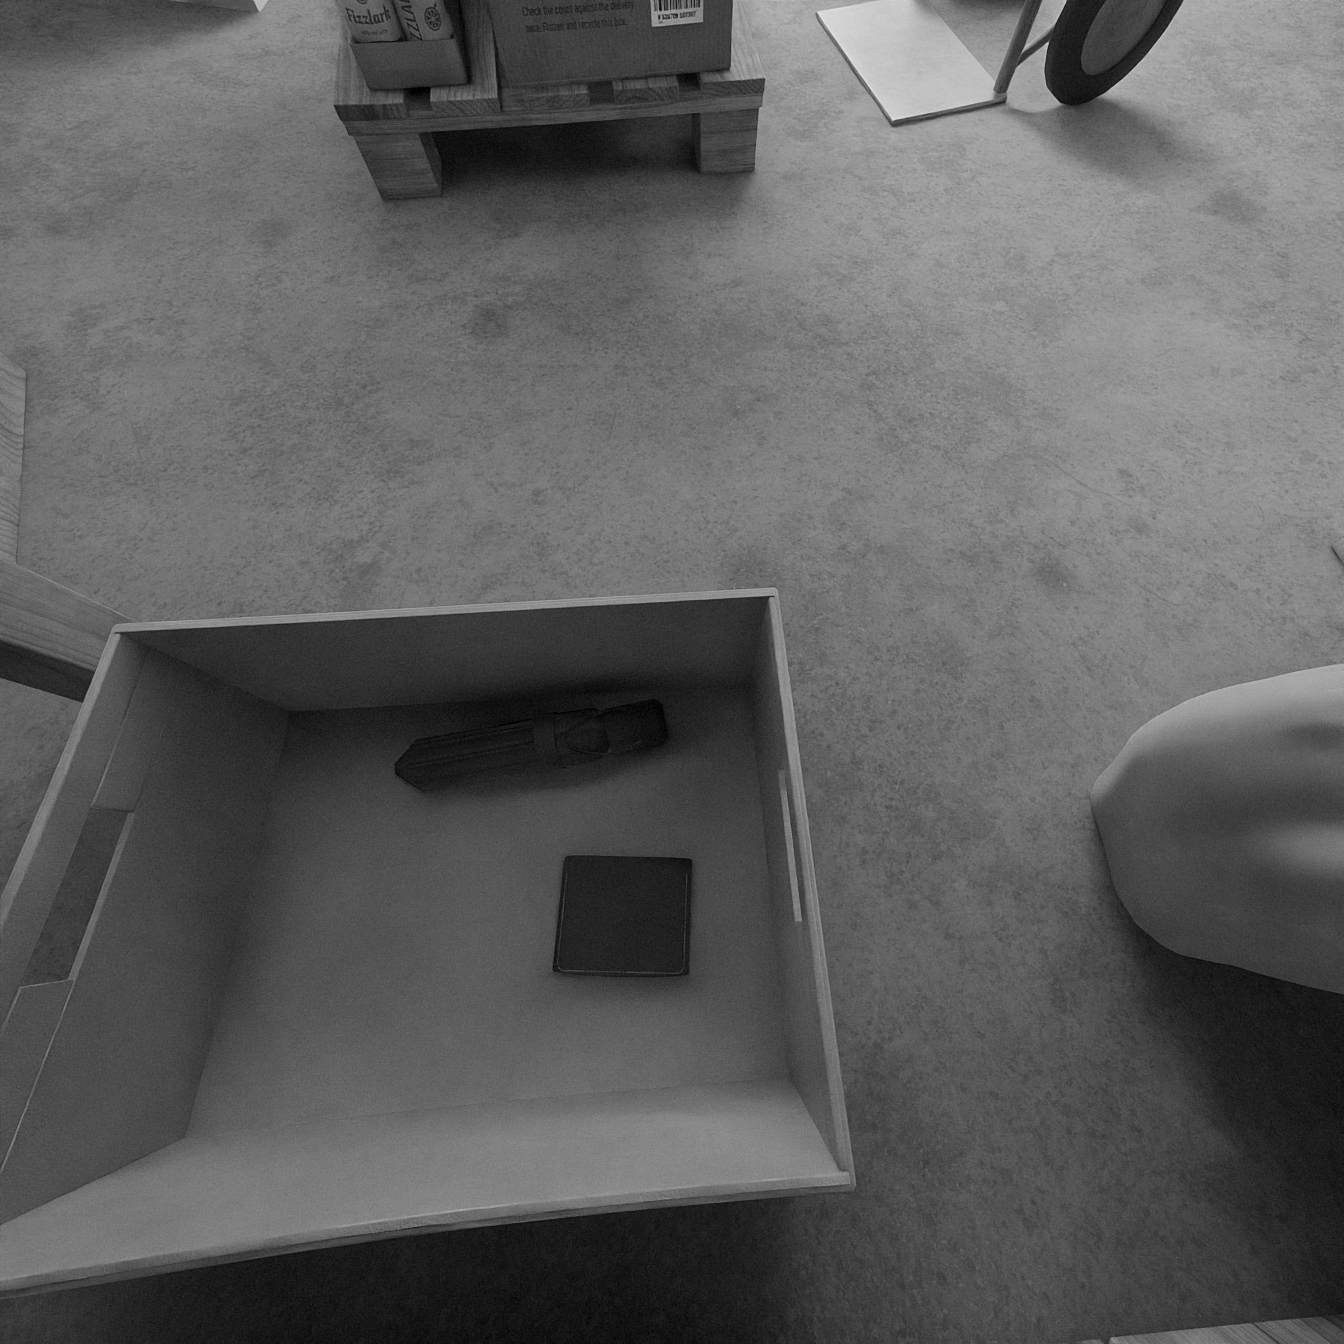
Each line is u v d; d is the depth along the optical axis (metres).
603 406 0.773
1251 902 0.367
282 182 0.956
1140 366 0.804
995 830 0.561
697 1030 0.481
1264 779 0.343
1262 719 0.344
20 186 0.935
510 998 0.490
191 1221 0.318
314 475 0.726
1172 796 0.402
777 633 0.421
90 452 0.737
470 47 0.895
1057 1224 0.450
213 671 0.489
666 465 0.734
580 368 0.800
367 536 0.691
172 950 0.447
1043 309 0.849
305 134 1.007
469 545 0.687
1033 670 0.627
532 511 0.706
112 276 0.863
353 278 0.870
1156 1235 0.449
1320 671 0.370
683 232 0.916
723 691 0.598
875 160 0.991
